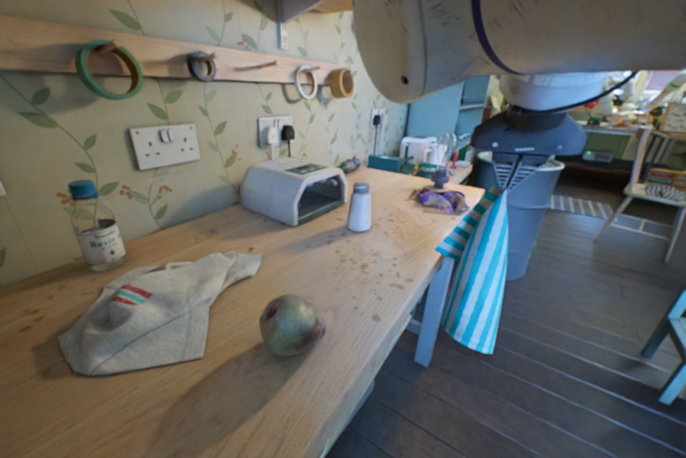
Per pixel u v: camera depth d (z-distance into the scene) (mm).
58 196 538
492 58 177
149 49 583
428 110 1712
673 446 1039
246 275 502
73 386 320
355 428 1060
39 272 544
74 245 577
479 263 467
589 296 1805
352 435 1039
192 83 686
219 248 598
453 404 1153
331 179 811
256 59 794
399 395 1180
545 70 164
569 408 1154
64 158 532
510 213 1756
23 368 338
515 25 147
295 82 919
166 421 290
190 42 659
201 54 645
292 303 348
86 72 484
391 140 1716
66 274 502
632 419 1122
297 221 699
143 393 315
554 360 1360
